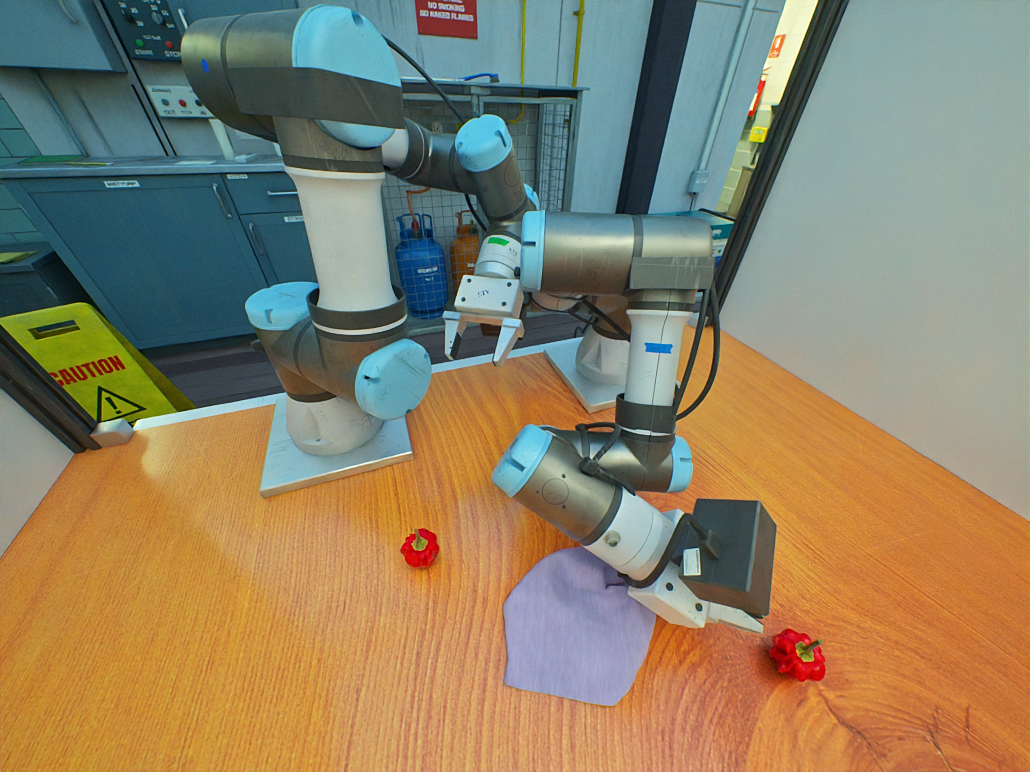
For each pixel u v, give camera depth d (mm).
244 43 245
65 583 379
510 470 286
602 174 2571
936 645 358
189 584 381
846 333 614
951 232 479
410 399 400
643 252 318
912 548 436
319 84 227
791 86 588
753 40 2402
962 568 419
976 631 368
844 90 550
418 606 371
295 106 241
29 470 445
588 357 646
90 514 440
